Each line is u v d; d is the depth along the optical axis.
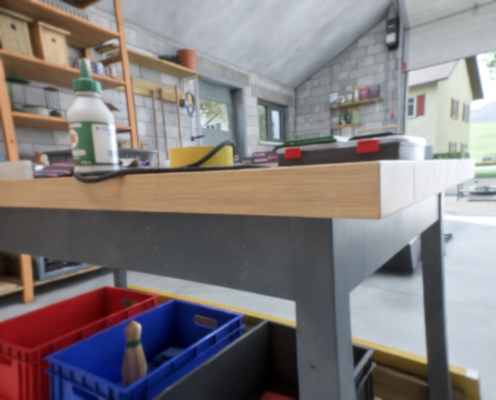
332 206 0.254
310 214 0.265
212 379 0.818
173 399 0.727
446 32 4.976
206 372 0.801
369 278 2.459
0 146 2.690
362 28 5.445
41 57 2.524
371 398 0.833
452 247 3.320
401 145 0.691
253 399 0.931
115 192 0.402
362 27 5.418
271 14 4.250
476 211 5.680
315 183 0.260
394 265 2.476
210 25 3.995
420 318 1.821
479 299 2.072
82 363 0.960
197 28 3.957
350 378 0.335
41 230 0.595
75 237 0.542
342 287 0.320
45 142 2.916
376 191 0.236
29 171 0.672
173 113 3.980
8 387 1.016
